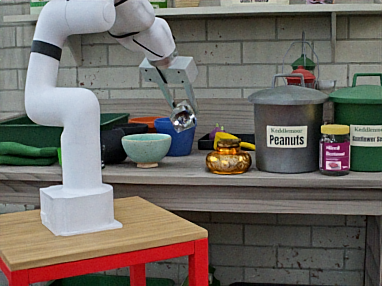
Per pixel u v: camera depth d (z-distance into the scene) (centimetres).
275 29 202.0
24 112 223.7
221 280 218.0
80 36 215.0
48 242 121.2
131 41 153.4
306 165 154.6
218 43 206.4
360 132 152.3
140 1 140.9
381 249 150.6
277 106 152.3
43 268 112.5
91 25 129.9
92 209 127.5
